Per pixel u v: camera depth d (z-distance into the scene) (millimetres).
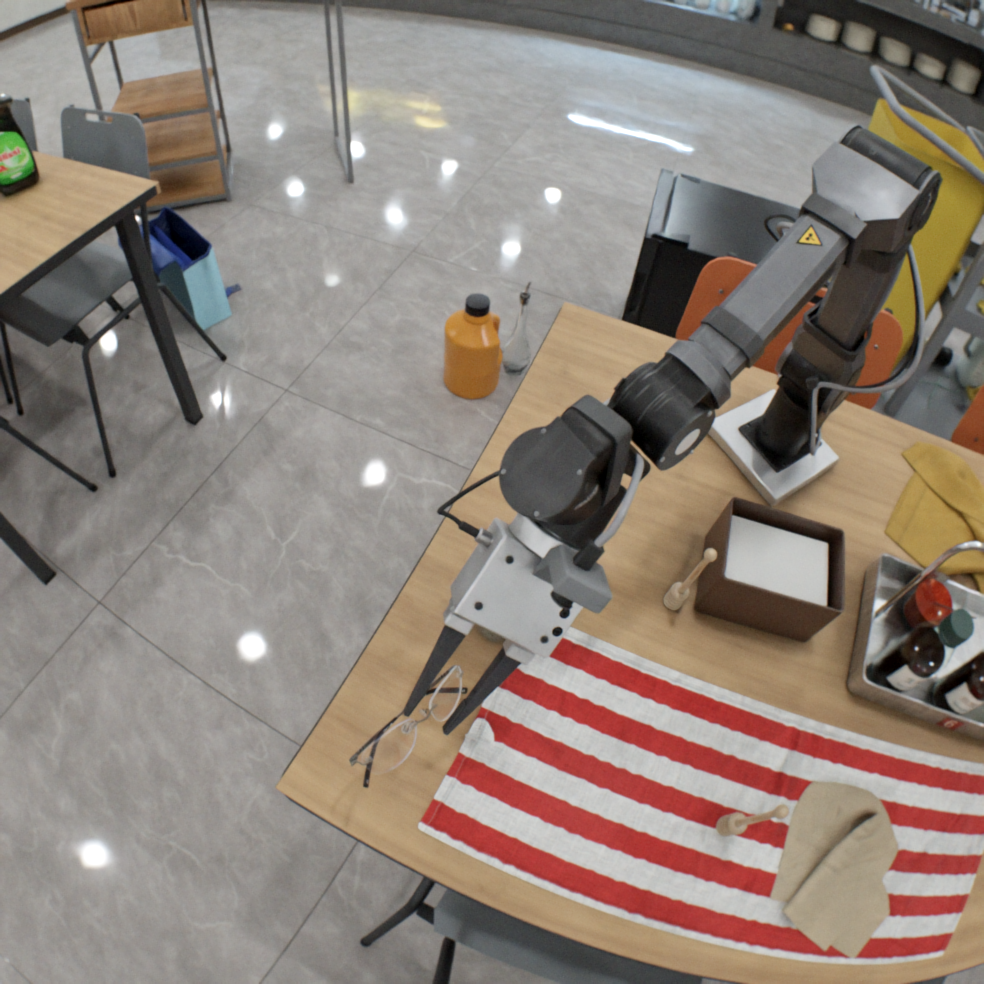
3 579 1368
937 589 489
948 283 1211
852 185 369
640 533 630
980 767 354
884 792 379
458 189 2655
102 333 1456
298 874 914
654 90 3603
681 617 555
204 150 2491
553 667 531
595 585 343
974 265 1079
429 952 796
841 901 310
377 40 4407
